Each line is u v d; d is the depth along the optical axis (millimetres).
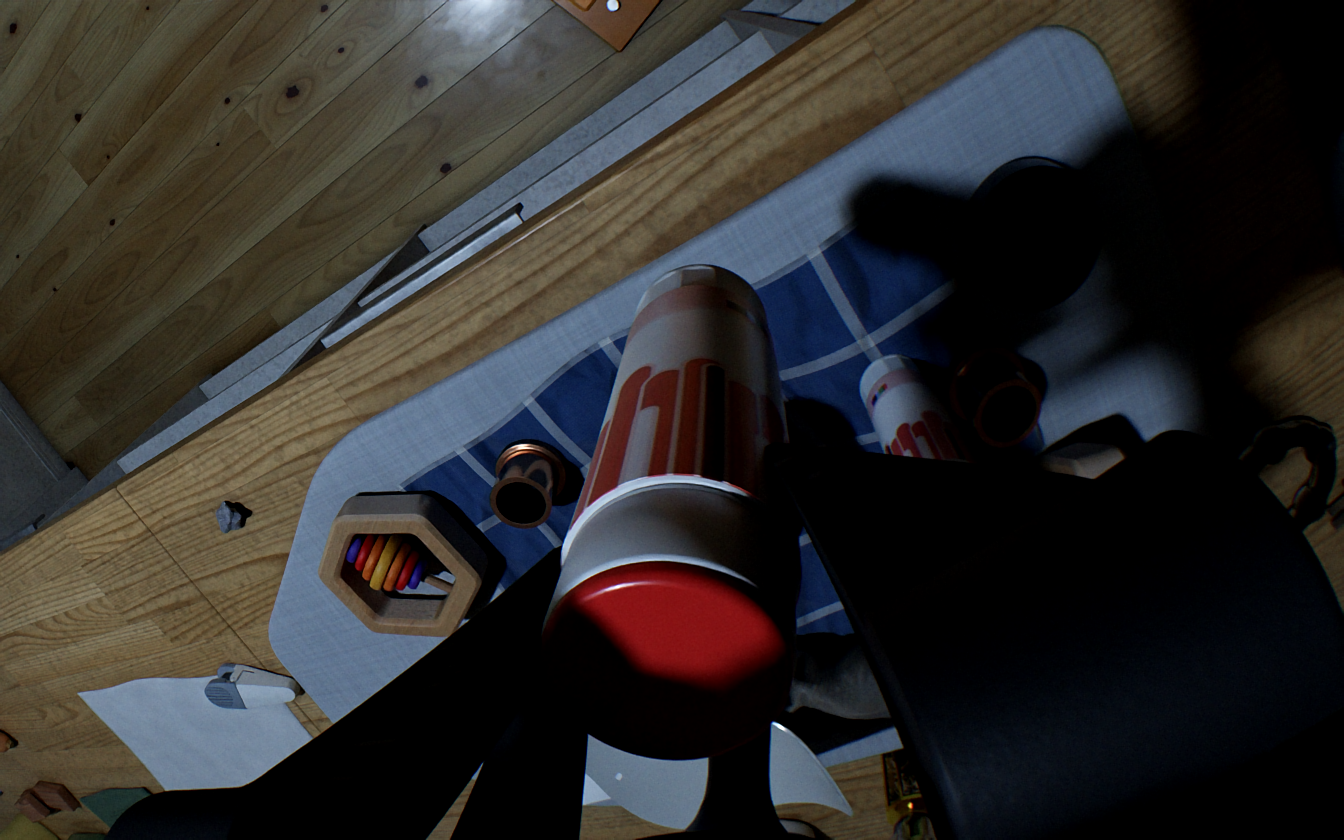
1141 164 162
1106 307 189
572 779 80
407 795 65
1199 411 170
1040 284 191
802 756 296
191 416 1225
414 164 1207
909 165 223
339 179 1289
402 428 410
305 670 549
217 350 1605
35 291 1814
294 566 503
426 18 1085
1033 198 182
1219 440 181
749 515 71
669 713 70
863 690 268
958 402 234
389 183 1245
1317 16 92
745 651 62
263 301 1489
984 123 199
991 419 227
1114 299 186
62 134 1555
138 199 1532
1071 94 172
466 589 400
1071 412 212
